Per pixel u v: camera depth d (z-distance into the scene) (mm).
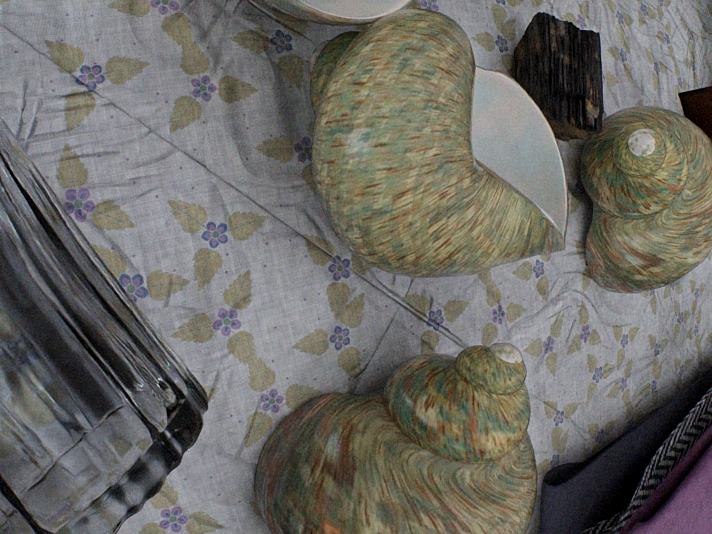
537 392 272
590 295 292
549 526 256
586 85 223
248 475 188
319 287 201
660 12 334
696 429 316
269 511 173
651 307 335
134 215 164
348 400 195
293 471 170
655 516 216
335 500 157
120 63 158
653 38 326
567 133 235
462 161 145
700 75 371
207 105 175
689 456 259
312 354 200
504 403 167
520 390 174
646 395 341
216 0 173
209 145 176
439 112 134
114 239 161
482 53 239
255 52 182
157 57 164
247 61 181
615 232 264
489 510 158
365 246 159
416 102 131
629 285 275
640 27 316
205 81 173
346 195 144
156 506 170
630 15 309
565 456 292
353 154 136
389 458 166
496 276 249
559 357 280
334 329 205
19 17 138
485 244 163
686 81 355
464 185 148
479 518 155
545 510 256
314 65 170
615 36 298
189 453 176
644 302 329
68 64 148
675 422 334
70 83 149
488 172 162
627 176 234
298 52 191
